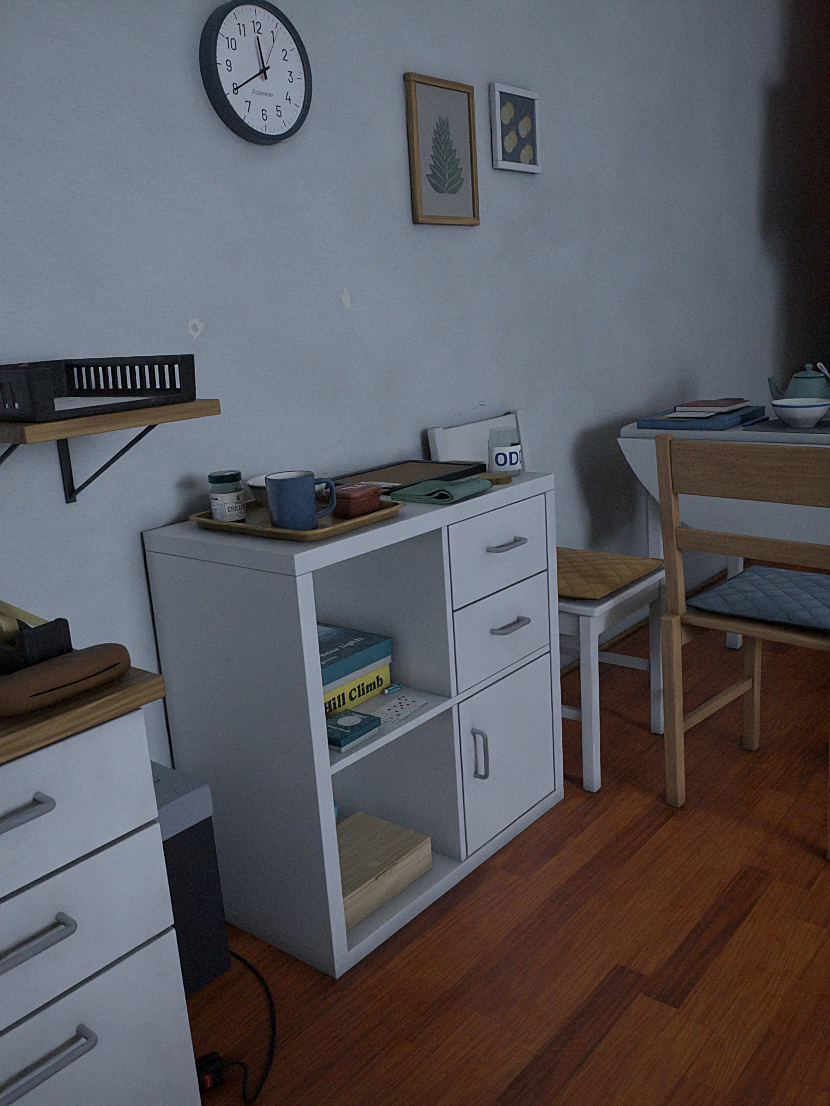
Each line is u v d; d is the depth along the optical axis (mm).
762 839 1986
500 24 2387
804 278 4287
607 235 2898
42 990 973
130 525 1708
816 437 2348
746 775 2255
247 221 1840
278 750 1606
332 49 1962
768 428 2490
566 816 2130
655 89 3041
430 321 2294
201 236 1761
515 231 2526
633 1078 1395
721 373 3669
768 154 3820
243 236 1836
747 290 3788
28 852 946
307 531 1526
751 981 1577
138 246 1662
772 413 2807
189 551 1638
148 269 1682
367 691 1848
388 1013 1561
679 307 3330
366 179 2078
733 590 2061
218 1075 1420
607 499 3065
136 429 1697
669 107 3127
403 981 1635
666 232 3197
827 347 4636
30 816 906
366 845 1872
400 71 2125
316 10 1918
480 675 1898
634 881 1874
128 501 1699
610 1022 1509
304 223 1953
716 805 2132
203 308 1781
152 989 1082
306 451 2023
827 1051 1418
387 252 2153
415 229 2218
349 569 1933
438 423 2357
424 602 1825
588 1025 1506
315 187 1966
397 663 1907
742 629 1930
